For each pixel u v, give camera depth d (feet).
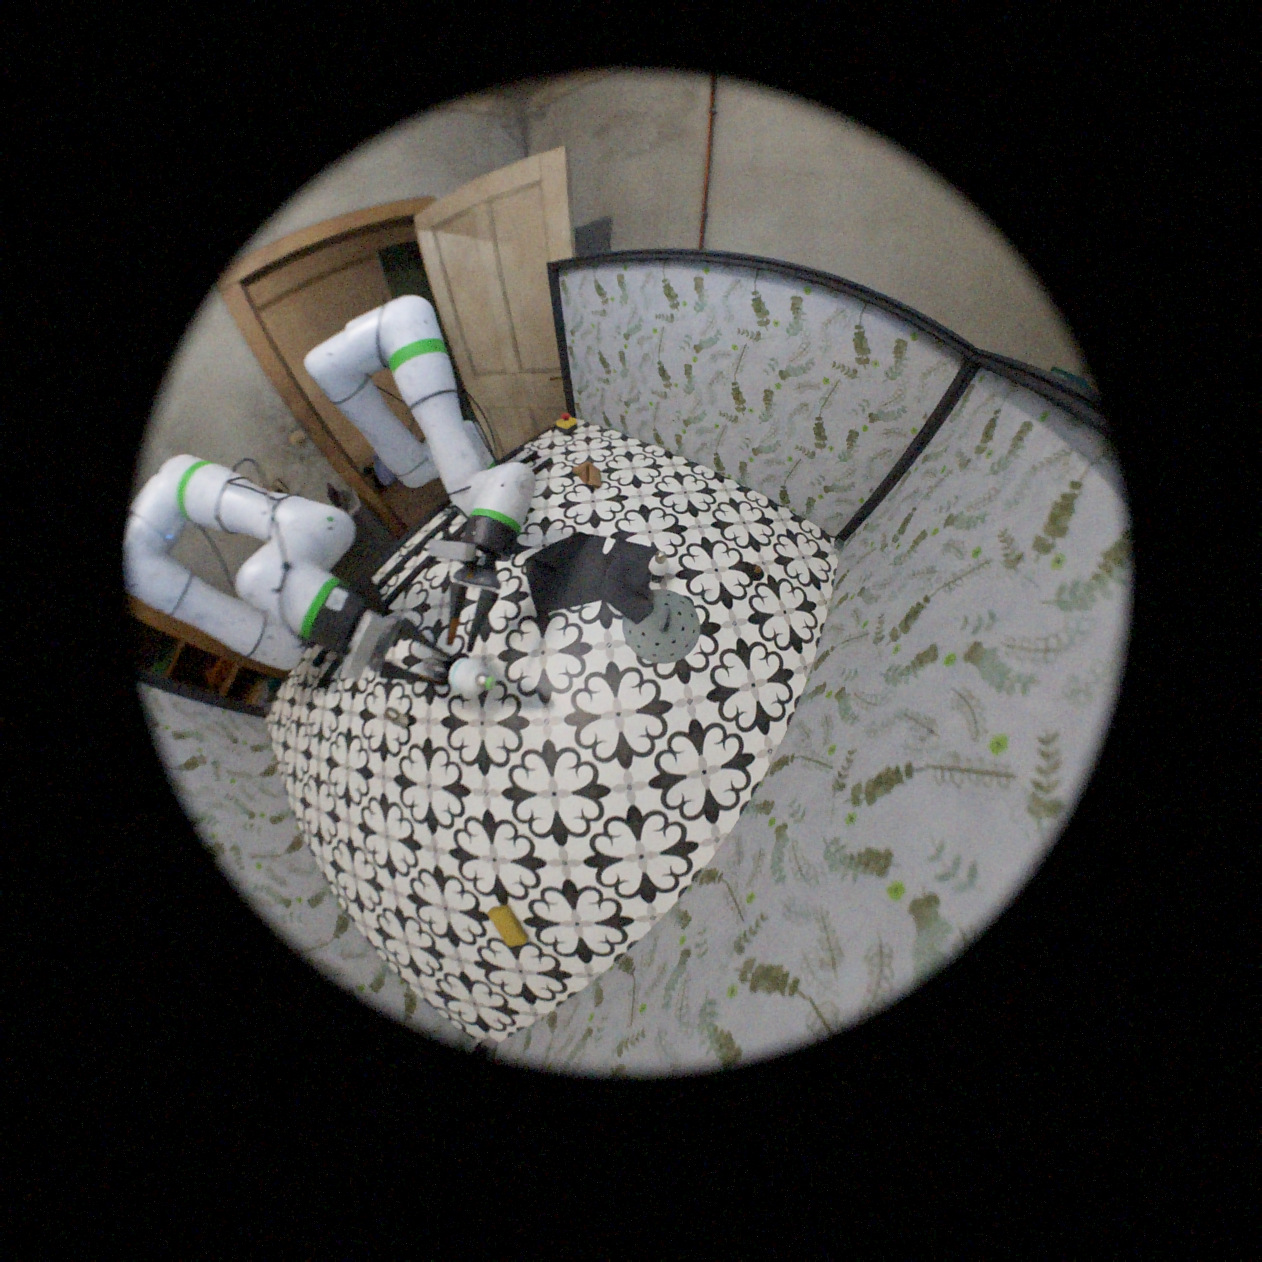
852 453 1.785
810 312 1.187
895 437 1.407
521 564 2.289
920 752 0.499
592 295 1.995
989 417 0.534
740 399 2.148
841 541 2.354
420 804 1.181
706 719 1.624
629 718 1.639
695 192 1.414
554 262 1.716
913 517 1.211
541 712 1.645
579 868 1.074
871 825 0.478
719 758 1.476
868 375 1.250
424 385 1.121
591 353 2.652
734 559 2.320
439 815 1.165
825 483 2.178
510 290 2.469
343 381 0.882
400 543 2.375
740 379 1.993
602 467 3.015
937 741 0.456
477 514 1.336
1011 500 0.416
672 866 1.085
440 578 2.208
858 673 1.162
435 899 0.771
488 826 1.181
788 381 1.733
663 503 2.686
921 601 0.896
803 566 2.284
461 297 2.551
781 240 1.543
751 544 2.415
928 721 0.543
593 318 2.236
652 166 1.200
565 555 2.268
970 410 0.692
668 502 2.695
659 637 1.917
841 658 1.427
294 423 1.851
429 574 2.231
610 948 0.718
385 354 0.935
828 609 2.027
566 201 1.314
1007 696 0.271
